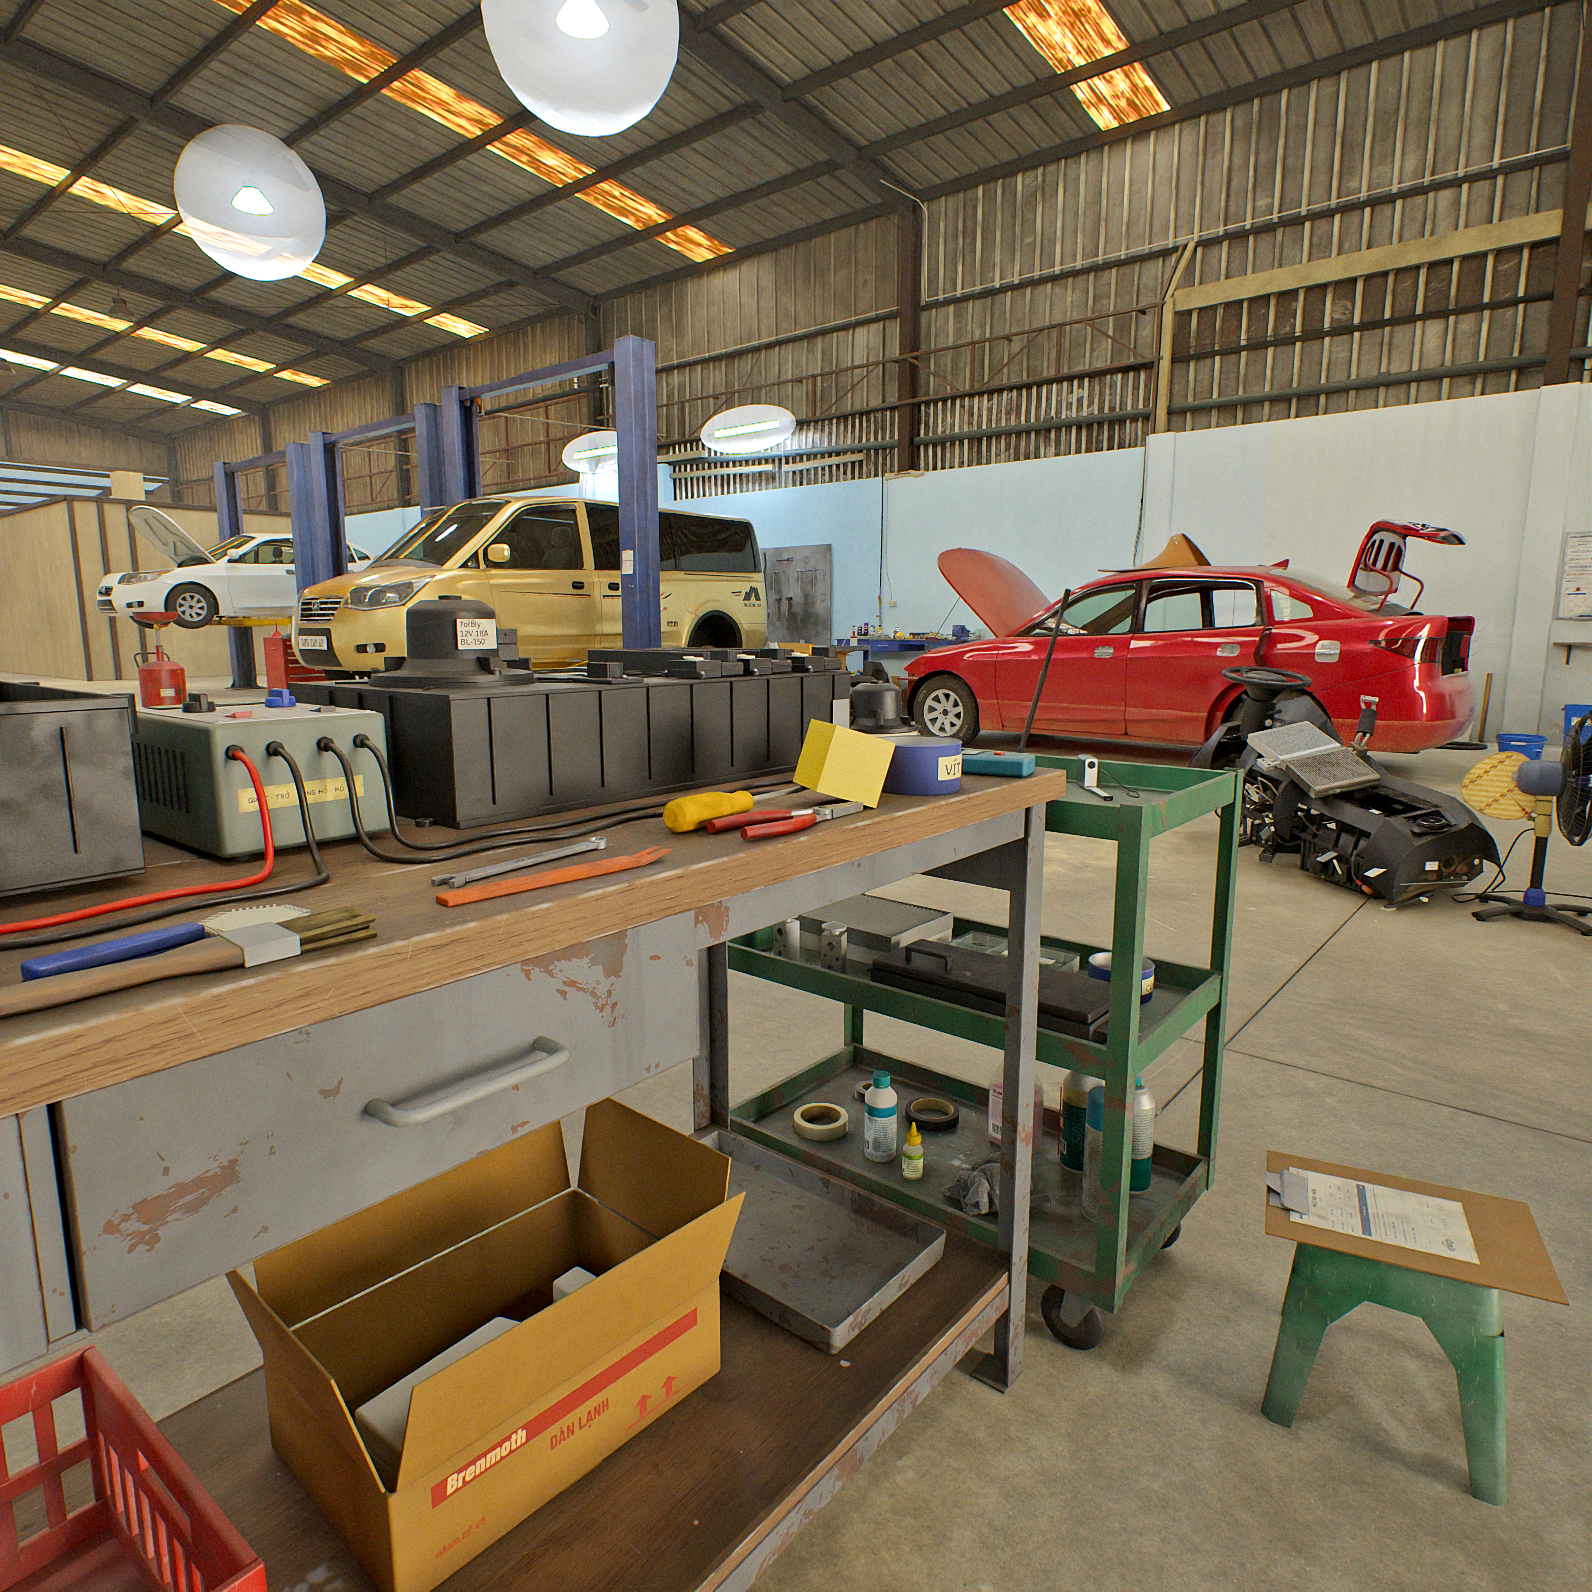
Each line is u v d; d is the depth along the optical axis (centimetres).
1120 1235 134.4
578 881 72.6
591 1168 132.2
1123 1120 131.3
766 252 1364.4
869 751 100.0
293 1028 54.7
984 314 1173.1
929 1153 176.0
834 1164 165.8
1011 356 1158.3
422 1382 82.5
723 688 115.9
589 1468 103.9
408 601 891.4
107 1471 96.1
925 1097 192.5
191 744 78.0
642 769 107.6
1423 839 364.3
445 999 63.0
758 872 83.3
